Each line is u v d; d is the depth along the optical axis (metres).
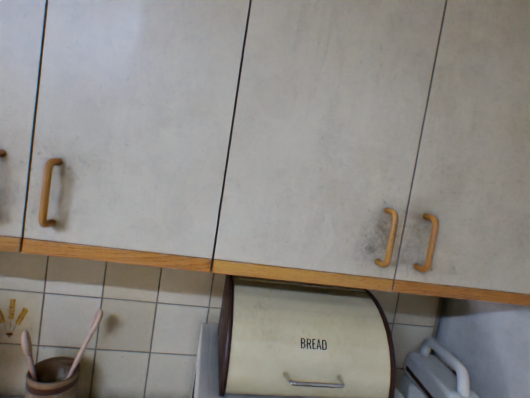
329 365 0.701
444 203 0.727
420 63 0.688
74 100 0.594
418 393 0.943
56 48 0.582
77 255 0.618
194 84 0.623
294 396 0.691
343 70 0.664
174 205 0.639
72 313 0.929
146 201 0.630
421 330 1.108
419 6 0.676
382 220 0.708
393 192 0.706
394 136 0.695
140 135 0.617
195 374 0.834
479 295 0.761
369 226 0.705
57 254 0.612
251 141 0.650
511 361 0.854
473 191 0.736
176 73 0.616
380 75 0.677
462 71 0.704
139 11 0.597
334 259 0.700
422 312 1.101
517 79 0.726
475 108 0.717
